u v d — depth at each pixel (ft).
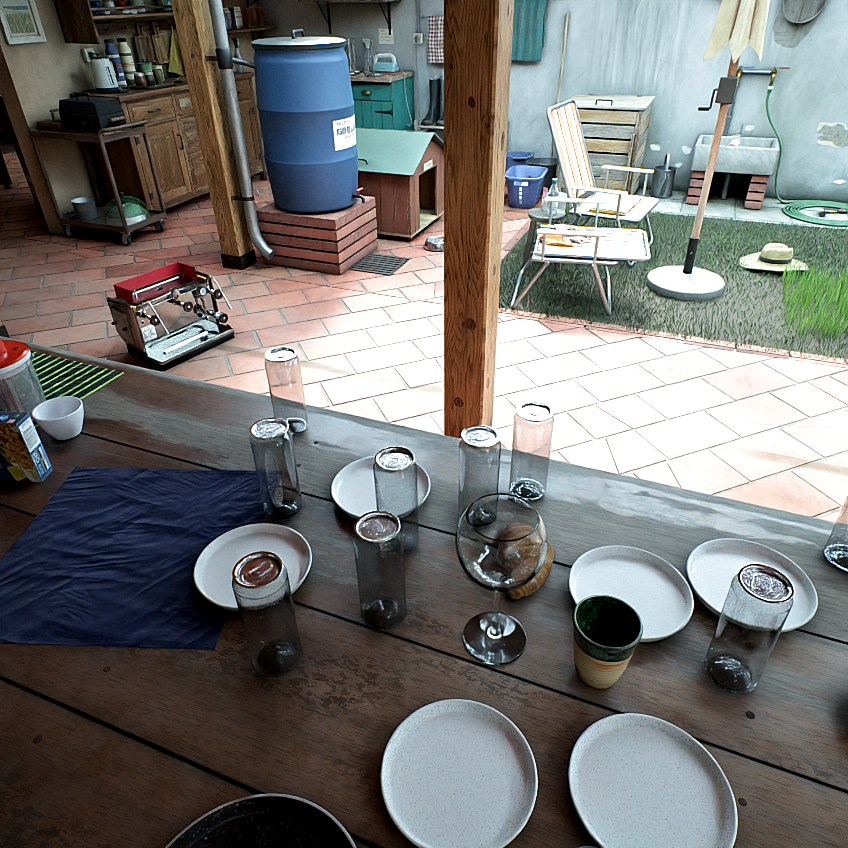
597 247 11.023
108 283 13.432
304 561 3.328
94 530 3.568
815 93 16.496
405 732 2.551
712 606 3.004
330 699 2.708
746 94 17.034
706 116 17.615
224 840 2.248
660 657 2.860
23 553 3.429
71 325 11.803
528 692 2.723
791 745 2.532
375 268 13.965
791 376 9.968
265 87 12.150
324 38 12.265
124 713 2.671
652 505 3.683
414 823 2.285
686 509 3.653
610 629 2.782
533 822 2.307
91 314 12.165
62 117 14.366
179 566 3.331
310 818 2.294
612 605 2.731
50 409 4.345
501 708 2.665
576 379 9.978
